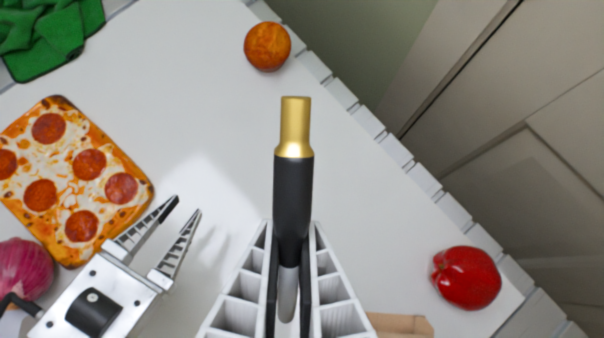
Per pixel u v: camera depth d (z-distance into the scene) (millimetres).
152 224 437
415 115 819
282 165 106
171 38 668
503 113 620
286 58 627
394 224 612
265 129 638
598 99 479
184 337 563
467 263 524
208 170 619
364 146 638
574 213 654
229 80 655
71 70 648
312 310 95
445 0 534
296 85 658
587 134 525
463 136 742
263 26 614
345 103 657
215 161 623
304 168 107
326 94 656
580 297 801
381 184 625
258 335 88
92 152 603
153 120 634
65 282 573
